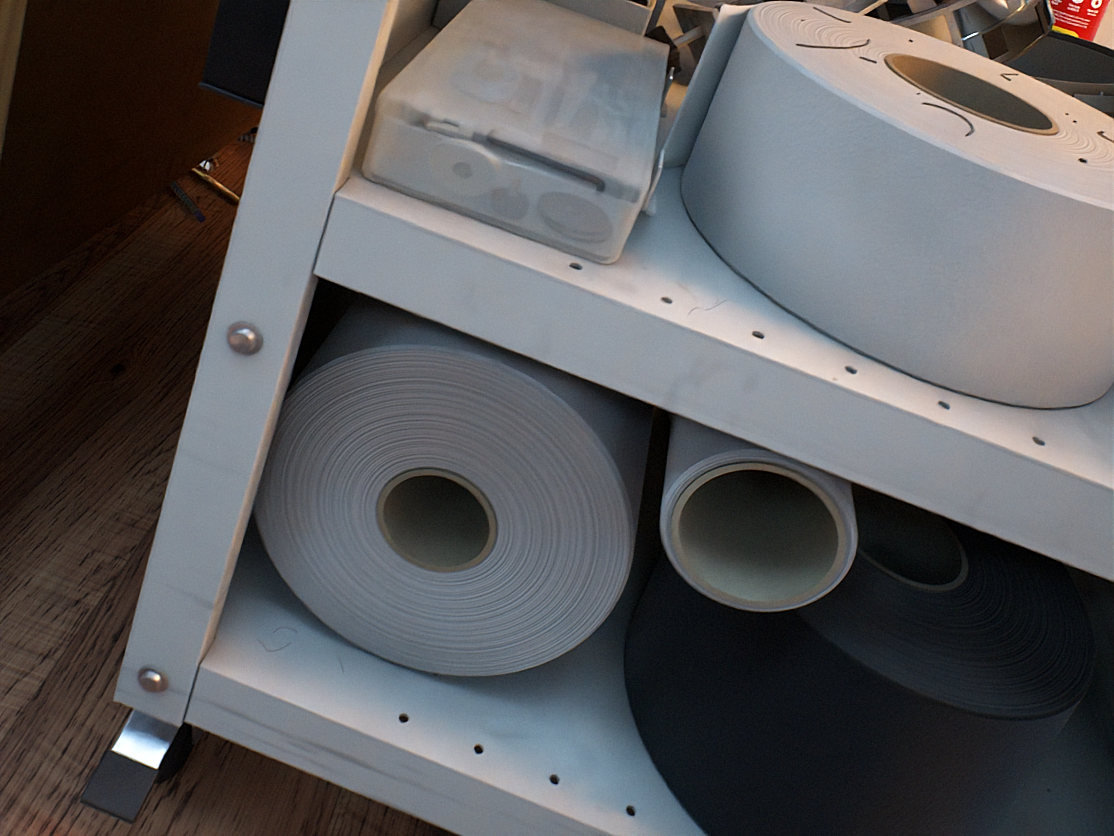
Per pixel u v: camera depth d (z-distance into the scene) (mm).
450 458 498
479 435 491
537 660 523
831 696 466
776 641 479
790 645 475
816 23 549
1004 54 704
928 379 434
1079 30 2017
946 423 410
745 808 495
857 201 431
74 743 603
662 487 738
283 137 420
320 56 408
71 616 674
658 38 705
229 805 599
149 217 1115
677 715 524
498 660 527
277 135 420
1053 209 406
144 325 954
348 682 524
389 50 583
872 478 421
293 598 559
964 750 459
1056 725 477
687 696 519
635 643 577
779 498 516
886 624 484
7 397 825
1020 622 515
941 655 477
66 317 931
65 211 825
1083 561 416
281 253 435
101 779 521
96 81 797
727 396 421
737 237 474
